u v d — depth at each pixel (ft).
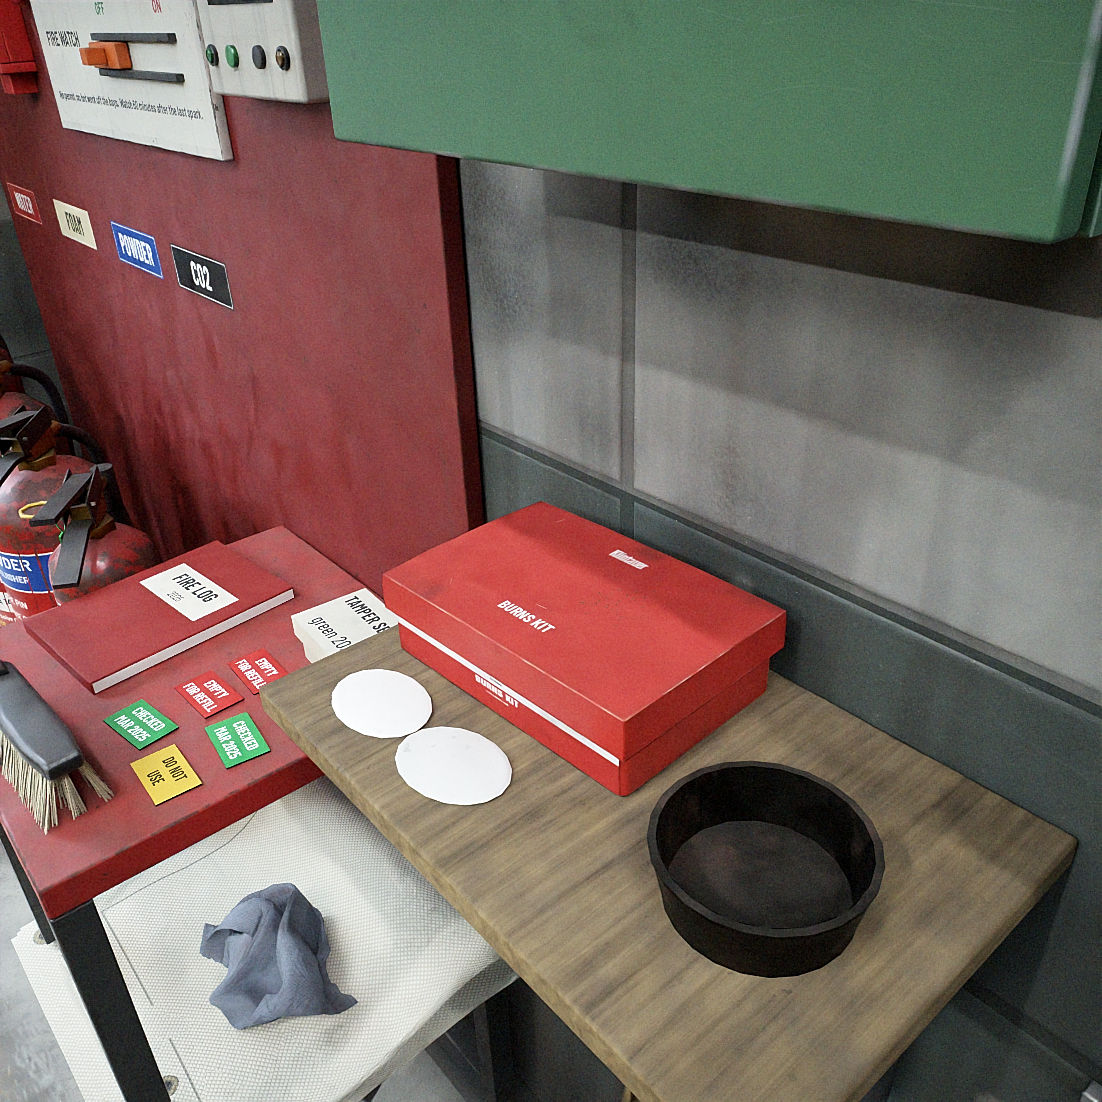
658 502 2.123
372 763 1.806
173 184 3.393
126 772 2.534
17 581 3.944
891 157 0.921
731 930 1.328
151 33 2.948
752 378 1.791
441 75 1.389
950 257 1.426
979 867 1.544
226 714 2.727
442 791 1.714
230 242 3.195
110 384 4.923
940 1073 2.062
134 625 3.055
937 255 1.440
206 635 3.036
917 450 1.579
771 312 1.707
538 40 1.219
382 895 3.498
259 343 3.301
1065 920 1.678
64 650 2.949
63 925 2.271
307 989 3.224
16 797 2.468
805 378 1.700
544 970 1.411
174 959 3.540
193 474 4.382
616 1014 1.345
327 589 3.288
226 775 2.511
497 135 1.341
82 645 2.969
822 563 1.817
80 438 4.191
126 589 3.247
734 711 1.870
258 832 3.956
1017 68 0.811
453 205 2.258
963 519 1.559
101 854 2.291
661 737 1.711
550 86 1.231
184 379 4.023
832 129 0.957
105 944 2.367
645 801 1.696
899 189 0.926
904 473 1.613
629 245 1.922
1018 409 1.426
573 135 1.230
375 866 3.582
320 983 3.272
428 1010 3.198
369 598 2.952
